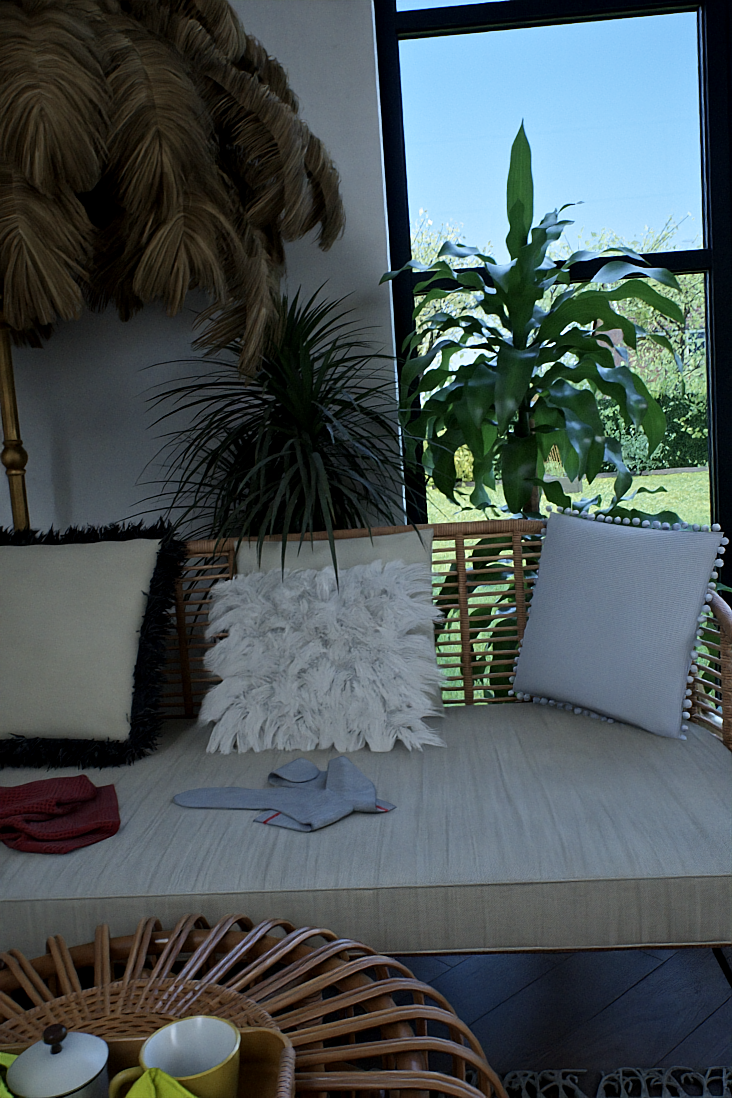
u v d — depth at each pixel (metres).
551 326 2.082
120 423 2.291
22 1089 0.705
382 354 2.233
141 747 1.654
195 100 1.437
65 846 1.278
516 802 1.347
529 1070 1.445
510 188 2.155
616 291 2.228
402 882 1.151
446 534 1.938
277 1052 0.785
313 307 2.230
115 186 1.486
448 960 1.767
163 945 1.059
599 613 1.694
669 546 1.642
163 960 0.993
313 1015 0.880
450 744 1.628
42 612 1.717
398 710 1.643
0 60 1.291
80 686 1.644
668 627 1.610
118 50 1.388
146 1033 0.867
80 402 2.291
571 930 1.134
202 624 1.944
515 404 1.865
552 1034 1.528
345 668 1.669
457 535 1.937
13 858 1.275
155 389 2.276
